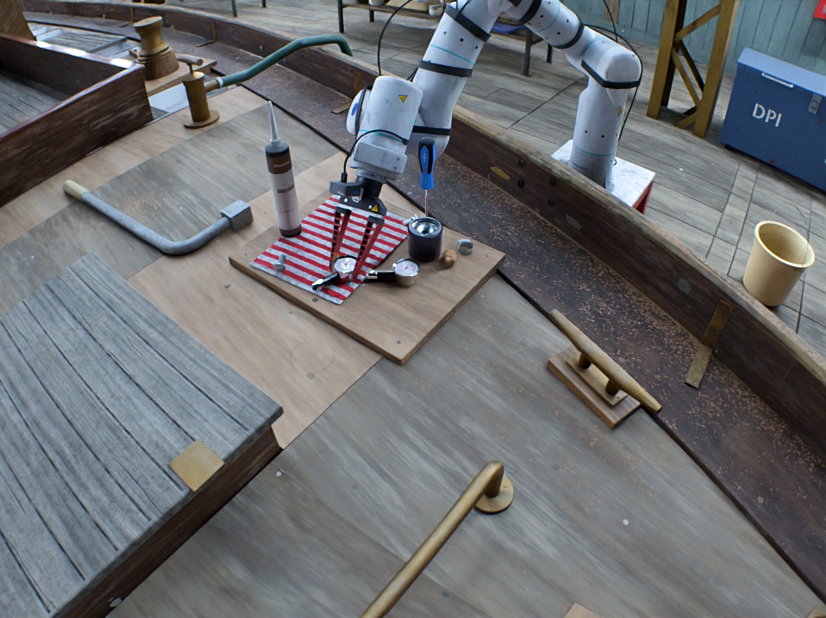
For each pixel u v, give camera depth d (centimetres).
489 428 87.4
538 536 73.3
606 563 69.3
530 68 366.9
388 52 388.7
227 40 248.8
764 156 274.9
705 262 94.4
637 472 80.2
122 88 165.3
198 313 106.7
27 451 70.1
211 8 538.6
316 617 64.8
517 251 120.0
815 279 207.3
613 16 440.5
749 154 281.3
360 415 89.4
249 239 124.6
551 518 75.3
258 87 197.1
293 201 114.6
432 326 101.7
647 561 68.8
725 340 93.3
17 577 56.0
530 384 94.0
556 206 124.8
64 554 59.1
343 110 176.8
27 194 145.6
